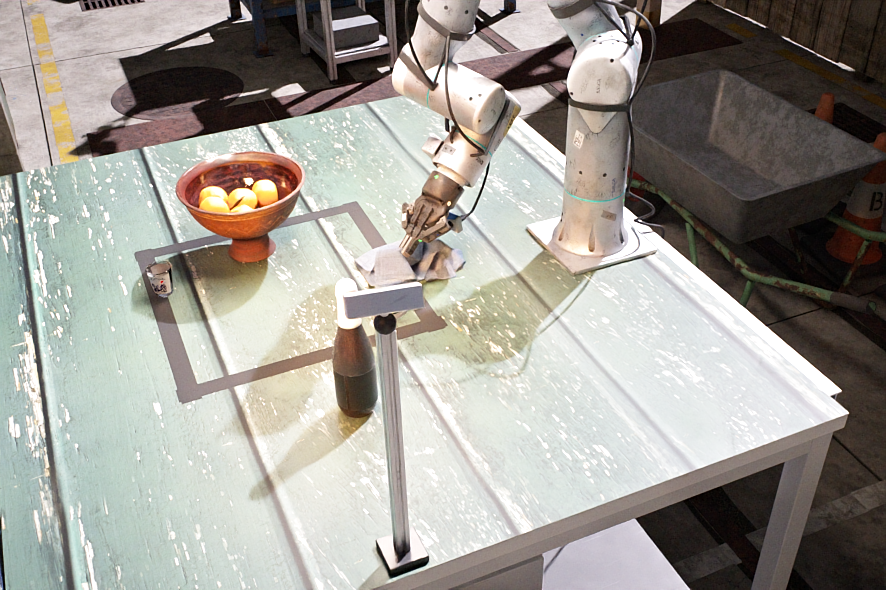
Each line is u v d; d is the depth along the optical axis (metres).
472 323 1.772
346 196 2.171
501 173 2.241
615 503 1.421
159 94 4.930
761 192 3.248
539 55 5.233
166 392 1.636
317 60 5.261
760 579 1.825
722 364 1.659
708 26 5.522
